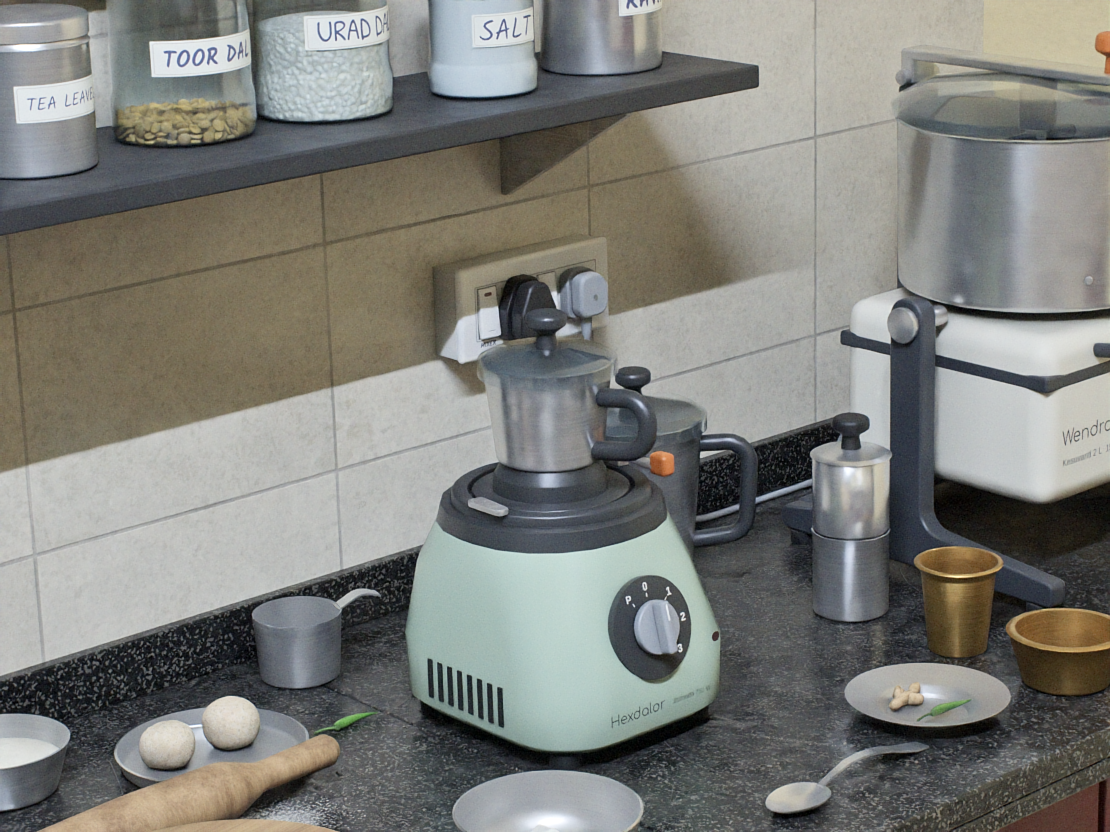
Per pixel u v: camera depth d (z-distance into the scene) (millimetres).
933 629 2327
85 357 2208
